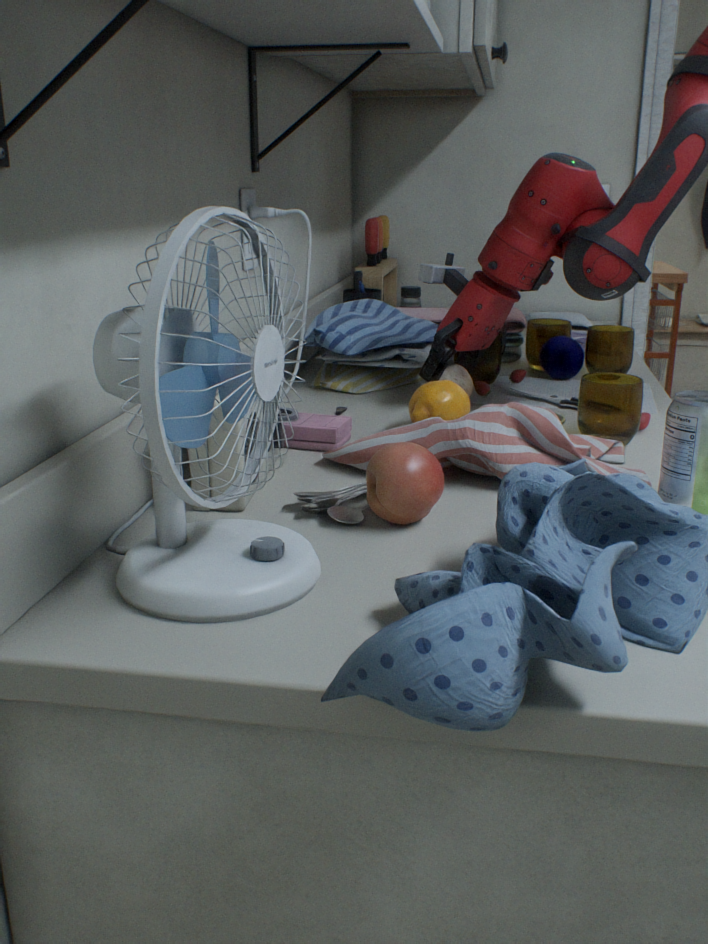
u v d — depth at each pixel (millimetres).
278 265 1515
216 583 707
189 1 951
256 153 1330
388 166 2149
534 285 1259
